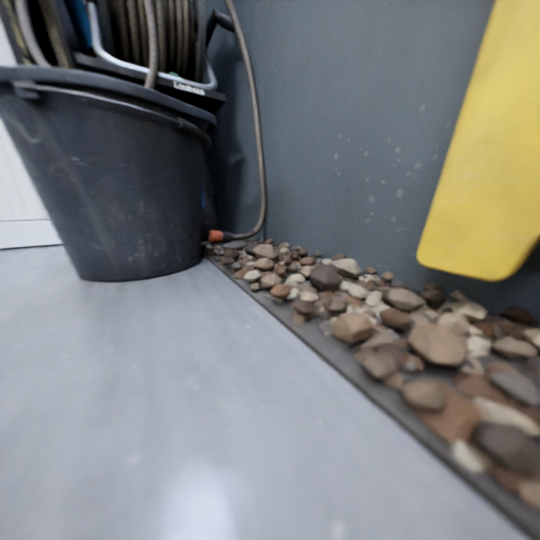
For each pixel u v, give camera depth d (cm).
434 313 21.5
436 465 10.1
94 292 29.9
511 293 21.5
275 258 39.5
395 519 8.4
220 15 55.5
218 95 53.0
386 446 10.9
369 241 34.4
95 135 25.8
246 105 61.7
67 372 15.7
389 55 27.4
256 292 28.4
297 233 50.7
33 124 24.7
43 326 21.7
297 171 46.9
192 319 22.8
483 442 9.1
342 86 34.0
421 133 25.8
